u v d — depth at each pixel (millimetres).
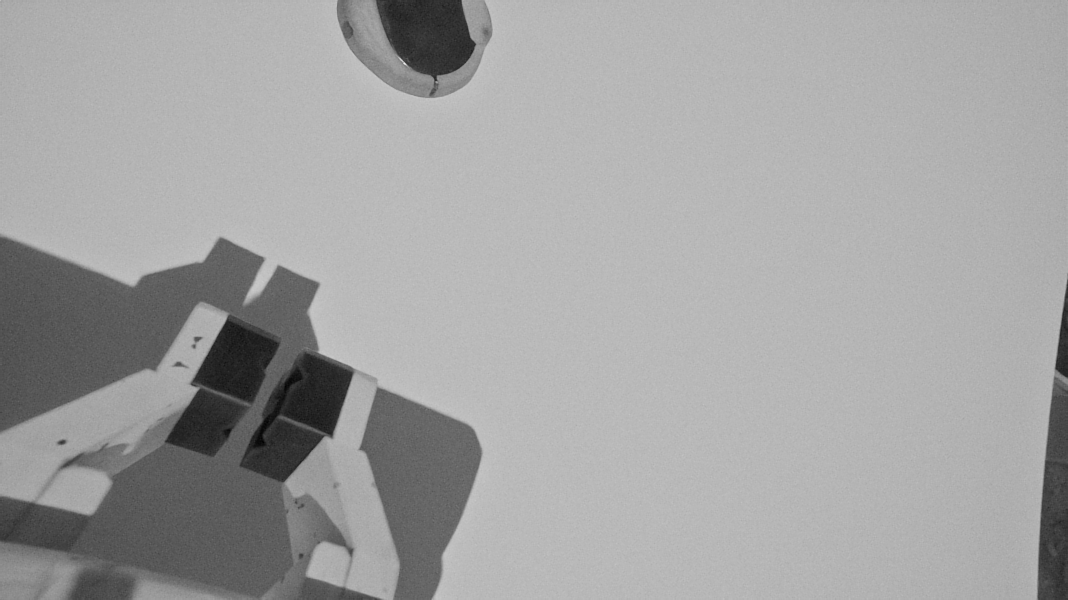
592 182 295
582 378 282
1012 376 467
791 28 379
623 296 298
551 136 286
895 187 418
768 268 351
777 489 338
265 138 224
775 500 337
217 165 216
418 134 253
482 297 261
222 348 113
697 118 334
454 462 248
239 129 220
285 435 114
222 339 113
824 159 384
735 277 338
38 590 75
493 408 259
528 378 268
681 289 318
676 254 318
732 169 344
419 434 242
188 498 203
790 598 335
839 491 363
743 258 342
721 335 329
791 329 356
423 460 242
